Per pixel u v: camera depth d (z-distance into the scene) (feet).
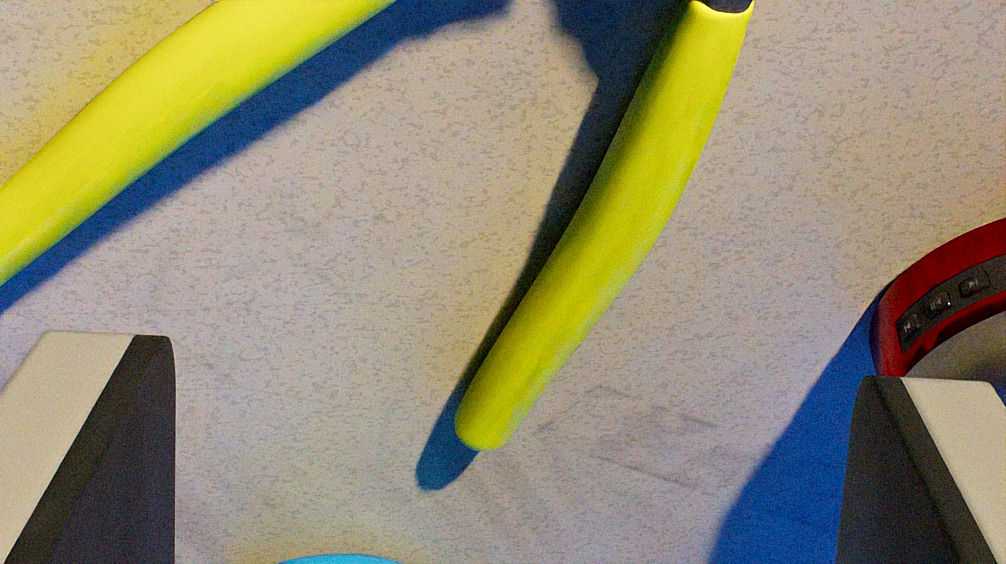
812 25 0.896
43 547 0.271
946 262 1.028
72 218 0.902
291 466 1.174
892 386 0.353
